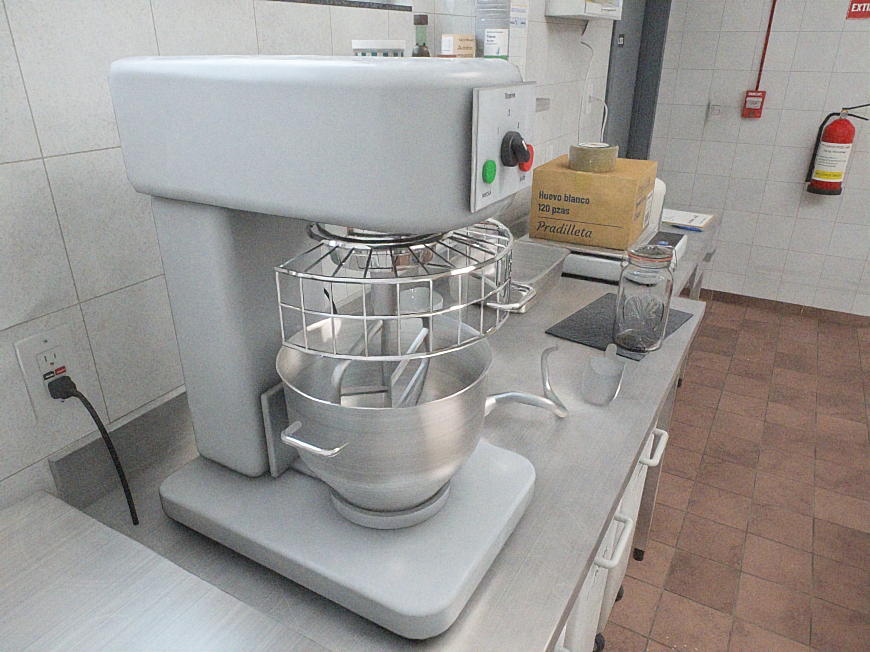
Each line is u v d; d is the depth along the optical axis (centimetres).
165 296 99.7
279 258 82.6
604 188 185.4
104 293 90.4
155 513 91.9
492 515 83.1
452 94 54.0
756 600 188.3
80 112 82.1
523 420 114.9
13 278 79.1
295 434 76.2
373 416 67.9
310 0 113.8
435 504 82.3
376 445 69.7
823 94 341.0
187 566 82.6
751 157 369.0
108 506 93.2
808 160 355.4
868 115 334.5
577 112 258.1
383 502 77.2
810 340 353.9
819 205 360.6
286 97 57.9
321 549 77.4
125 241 91.6
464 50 138.7
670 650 172.7
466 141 56.5
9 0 72.3
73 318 87.1
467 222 60.4
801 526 217.3
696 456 253.9
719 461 250.9
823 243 366.5
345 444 68.3
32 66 75.9
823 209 360.3
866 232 353.9
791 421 277.8
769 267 385.6
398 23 138.4
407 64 53.9
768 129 359.6
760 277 390.2
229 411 84.8
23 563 69.9
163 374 102.6
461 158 56.8
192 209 73.9
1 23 72.1
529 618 75.3
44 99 77.9
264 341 83.4
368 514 80.0
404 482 72.6
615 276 188.5
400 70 53.1
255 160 62.6
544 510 92.8
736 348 344.2
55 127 79.7
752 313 389.1
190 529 88.9
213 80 61.5
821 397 296.7
